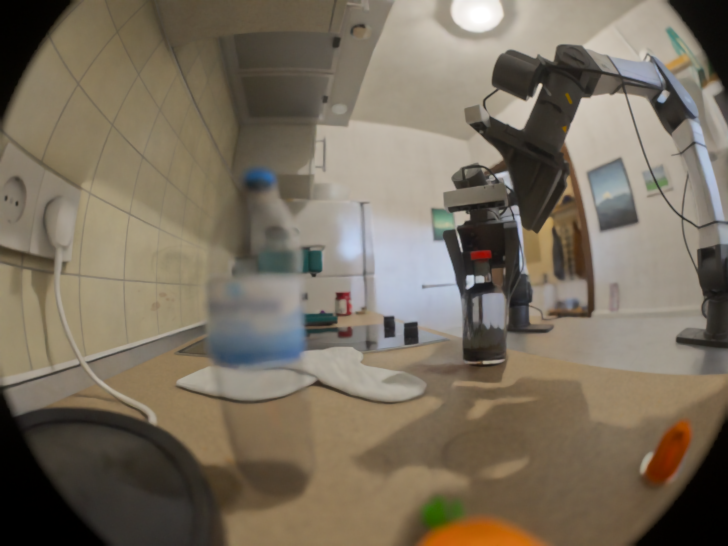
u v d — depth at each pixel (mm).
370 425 169
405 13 904
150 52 172
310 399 220
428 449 129
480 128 278
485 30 944
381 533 59
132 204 248
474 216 329
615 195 898
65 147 84
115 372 166
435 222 2065
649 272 694
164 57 215
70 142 90
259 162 827
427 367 307
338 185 1234
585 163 1086
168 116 303
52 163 69
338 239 1162
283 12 236
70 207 98
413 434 151
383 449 134
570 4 476
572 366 202
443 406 191
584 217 1145
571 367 201
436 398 210
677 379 62
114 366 169
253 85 612
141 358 237
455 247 343
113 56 99
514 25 836
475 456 111
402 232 1979
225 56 462
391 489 92
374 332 570
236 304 88
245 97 660
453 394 213
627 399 94
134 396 140
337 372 277
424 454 124
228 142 698
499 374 242
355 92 728
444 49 1171
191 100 374
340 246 1160
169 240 379
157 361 259
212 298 89
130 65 143
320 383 266
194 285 498
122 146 196
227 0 177
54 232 78
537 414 138
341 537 56
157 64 206
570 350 323
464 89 1553
